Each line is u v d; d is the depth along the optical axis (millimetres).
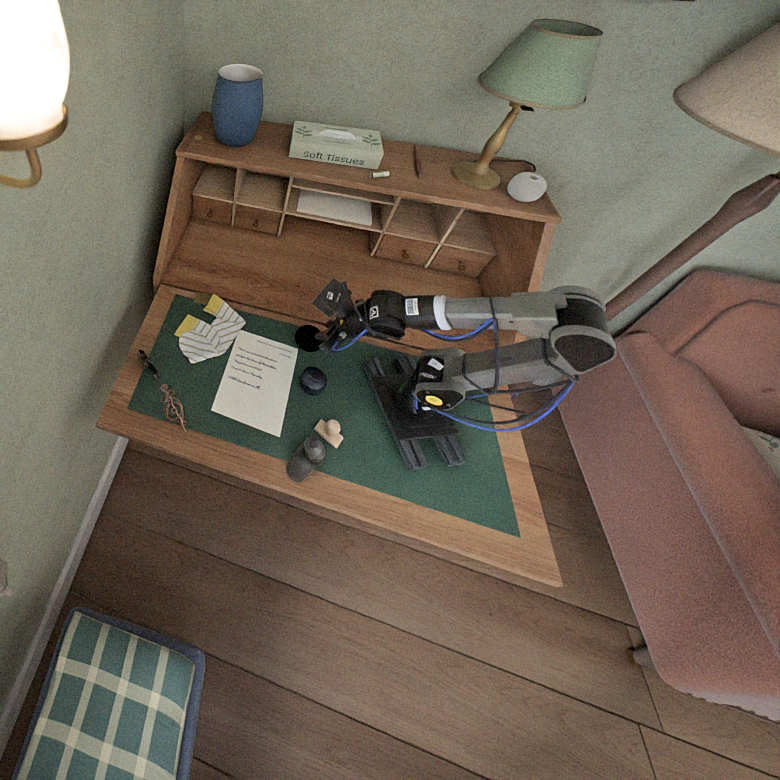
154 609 1140
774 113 604
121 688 749
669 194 1049
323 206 1200
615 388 1232
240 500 1340
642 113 950
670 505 1012
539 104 785
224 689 1031
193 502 1334
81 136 729
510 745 970
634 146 1000
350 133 1046
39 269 688
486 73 866
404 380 881
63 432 930
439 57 998
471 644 1097
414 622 1127
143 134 1017
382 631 1113
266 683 1039
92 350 994
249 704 1013
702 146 958
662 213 1085
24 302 666
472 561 1229
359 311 757
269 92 1188
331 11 1002
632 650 1092
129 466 1411
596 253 1216
